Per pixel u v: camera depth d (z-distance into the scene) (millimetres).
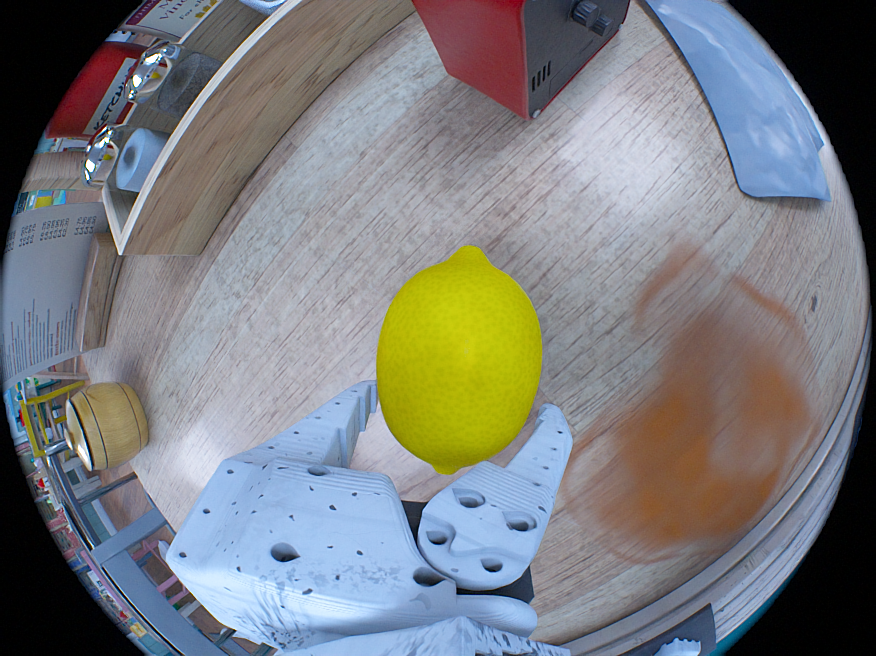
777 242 111
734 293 122
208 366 186
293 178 161
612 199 131
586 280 138
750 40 65
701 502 132
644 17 109
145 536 359
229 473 68
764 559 87
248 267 172
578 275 138
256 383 179
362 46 141
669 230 127
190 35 105
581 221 136
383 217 153
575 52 104
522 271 143
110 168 100
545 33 76
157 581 1731
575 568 151
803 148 77
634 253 132
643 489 140
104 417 168
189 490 210
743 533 125
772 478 119
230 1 103
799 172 84
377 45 144
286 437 90
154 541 1441
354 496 58
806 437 110
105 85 79
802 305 109
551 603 157
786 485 115
